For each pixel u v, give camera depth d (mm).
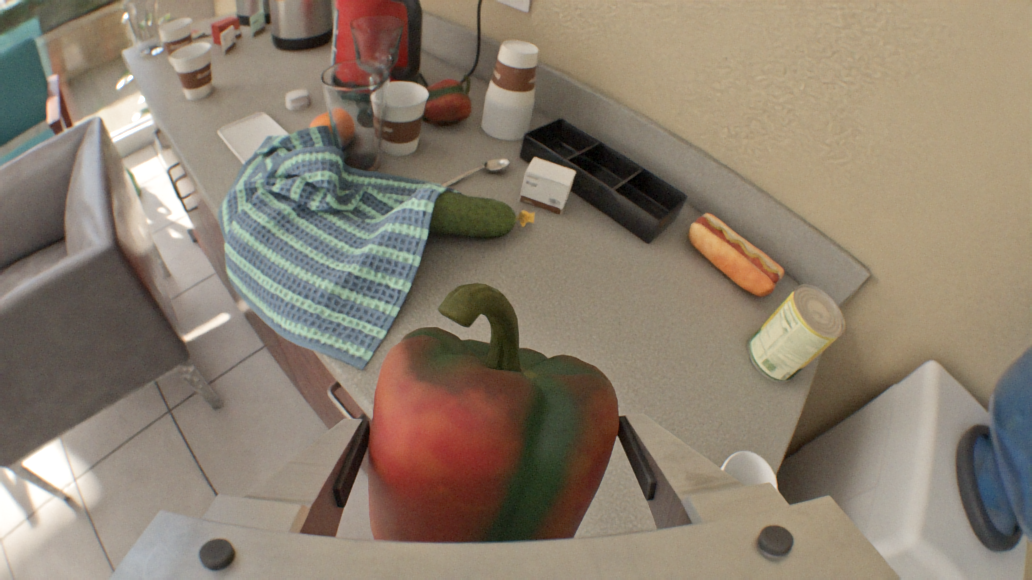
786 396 488
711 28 543
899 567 327
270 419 1220
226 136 621
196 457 1085
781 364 478
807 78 490
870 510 411
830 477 562
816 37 453
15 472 659
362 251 478
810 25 450
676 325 531
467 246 555
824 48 453
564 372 140
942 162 409
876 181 489
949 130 384
